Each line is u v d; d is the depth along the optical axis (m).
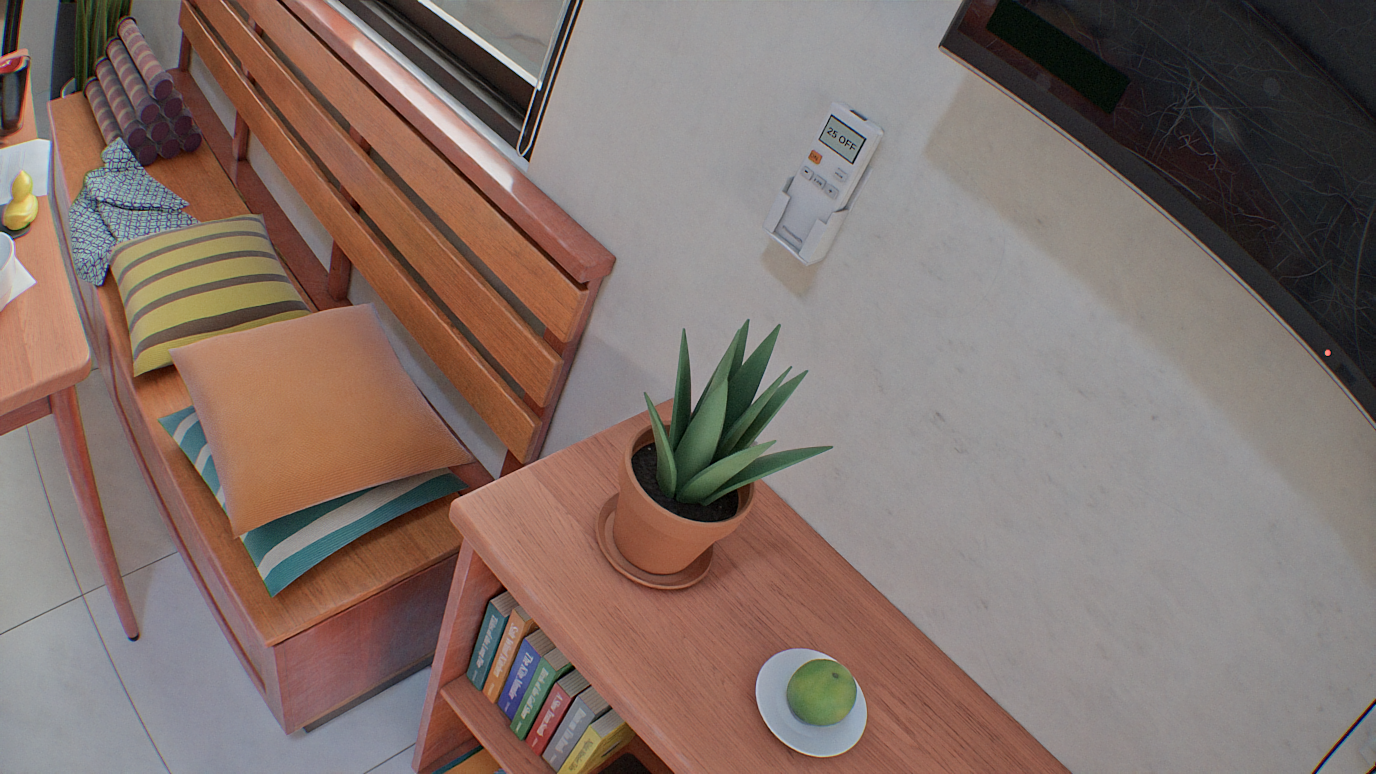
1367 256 0.435
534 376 1.138
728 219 0.911
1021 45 0.568
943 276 0.769
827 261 0.847
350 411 1.092
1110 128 0.548
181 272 1.270
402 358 1.470
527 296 1.095
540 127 1.054
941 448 0.828
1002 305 0.739
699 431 0.716
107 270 1.324
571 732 0.965
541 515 0.832
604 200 1.021
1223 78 0.474
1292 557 0.604
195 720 1.223
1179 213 0.534
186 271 1.276
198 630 1.353
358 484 1.074
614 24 0.922
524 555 0.789
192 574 1.340
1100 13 0.519
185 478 1.120
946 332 0.786
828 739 0.747
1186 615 0.693
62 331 0.829
